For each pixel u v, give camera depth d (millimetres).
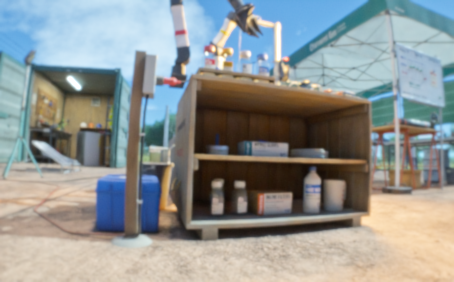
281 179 1718
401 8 2748
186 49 1117
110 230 973
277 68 2097
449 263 674
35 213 1113
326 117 1568
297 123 1779
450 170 3707
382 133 3127
